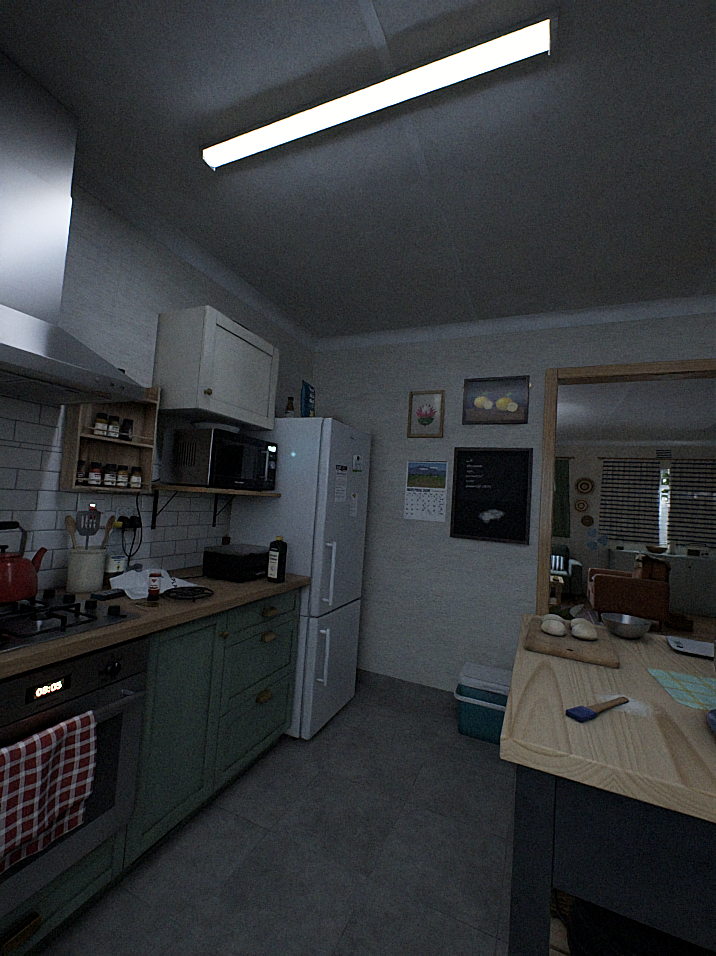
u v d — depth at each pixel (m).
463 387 2.895
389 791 1.913
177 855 1.504
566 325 2.652
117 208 1.826
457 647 2.776
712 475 6.294
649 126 1.341
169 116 1.423
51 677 1.081
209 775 1.663
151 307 2.008
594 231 1.856
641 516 6.631
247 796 1.821
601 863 0.738
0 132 1.237
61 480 1.642
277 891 1.393
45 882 1.086
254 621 1.904
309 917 1.313
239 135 1.455
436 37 1.127
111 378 1.344
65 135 1.402
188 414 2.073
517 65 1.184
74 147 1.430
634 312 2.492
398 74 1.212
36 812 0.988
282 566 2.037
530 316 2.694
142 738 1.370
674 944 0.826
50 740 1.015
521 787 0.799
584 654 1.226
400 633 2.943
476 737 2.396
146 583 1.752
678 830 0.698
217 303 2.406
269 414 2.367
